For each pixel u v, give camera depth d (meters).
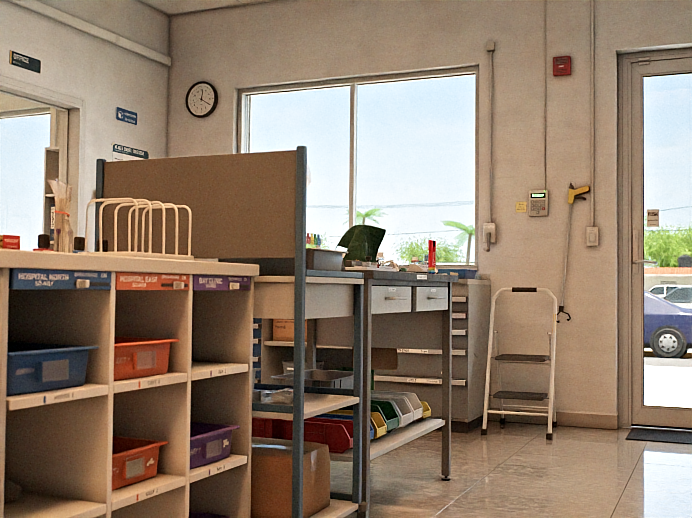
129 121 6.294
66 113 5.824
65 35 5.681
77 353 1.801
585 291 5.408
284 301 2.476
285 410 2.426
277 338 5.721
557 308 5.474
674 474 4.006
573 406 5.411
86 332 1.881
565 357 5.442
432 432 5.129
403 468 4.087
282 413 2.431
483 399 5.412
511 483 3.790
